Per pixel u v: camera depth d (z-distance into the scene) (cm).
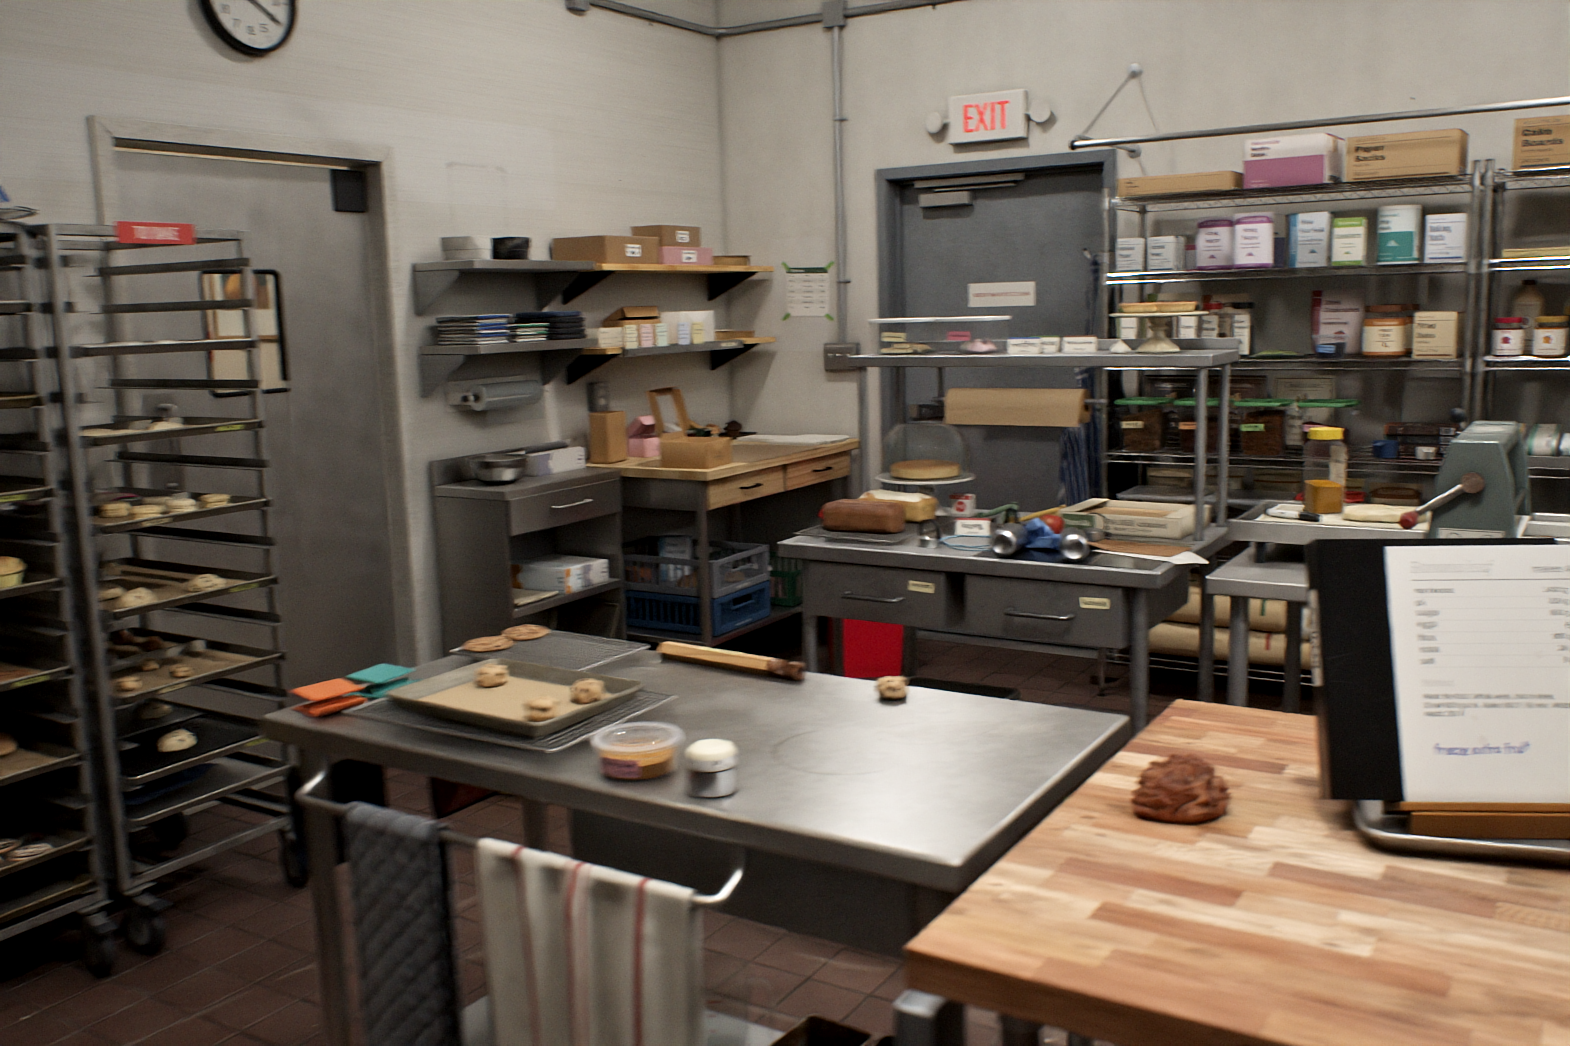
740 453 561.5
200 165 411.5
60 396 311.3
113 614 316.3
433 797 245.9
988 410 359.0
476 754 190.1
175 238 325.5
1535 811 146.9
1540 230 461.9
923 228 593.9
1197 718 193.3
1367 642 153.6
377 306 471.1
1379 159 445.3
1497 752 149.6
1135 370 542.9
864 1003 295.6
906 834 157.1
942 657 578.0
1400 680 152.2
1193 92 515.2
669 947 167.0
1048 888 139.4
